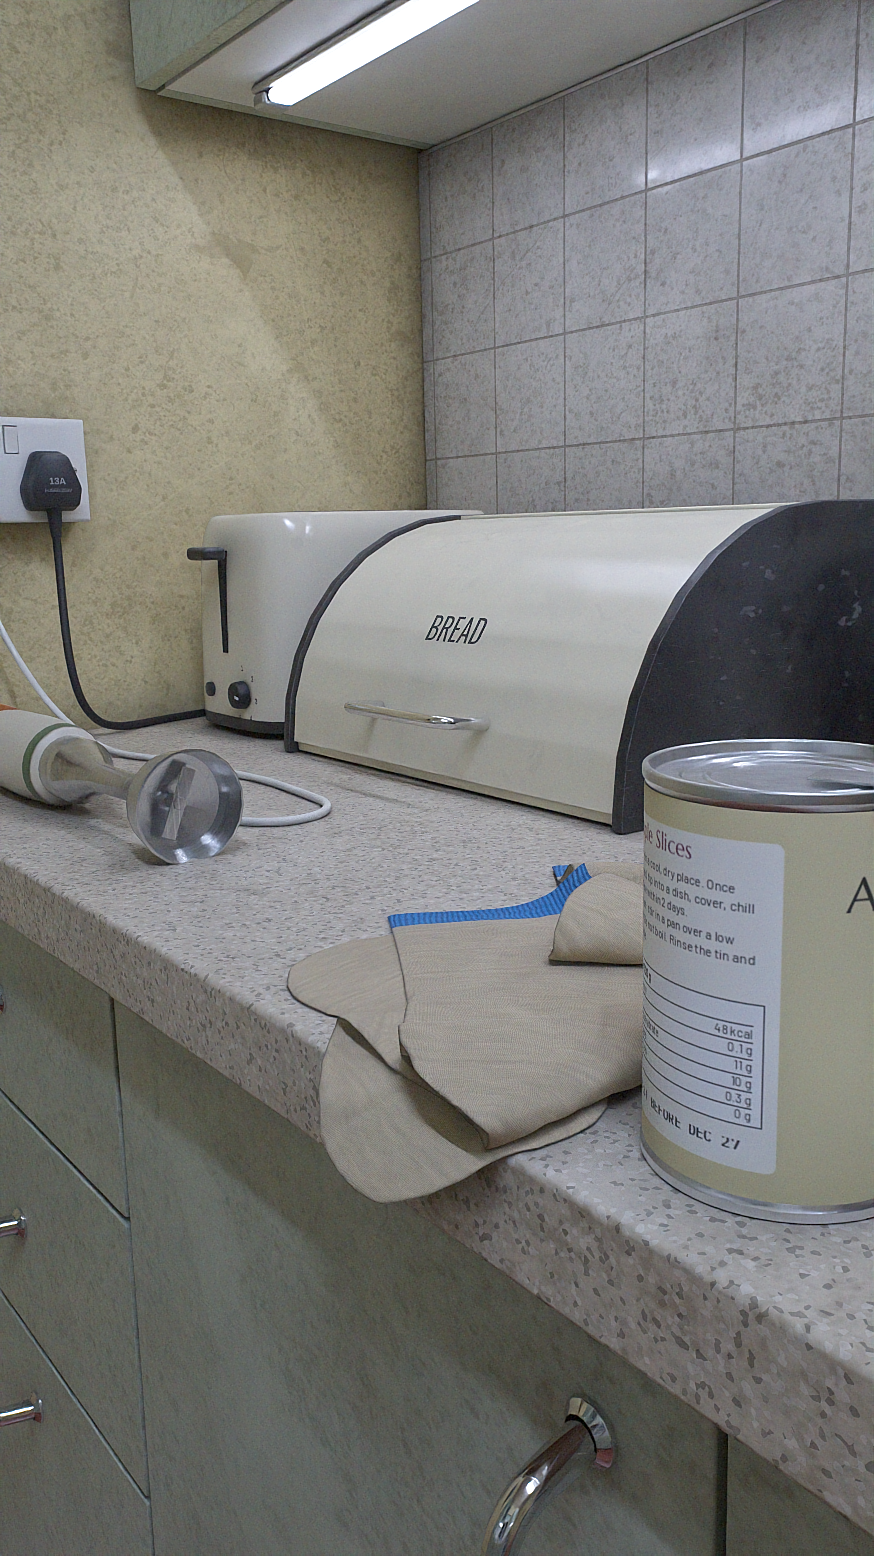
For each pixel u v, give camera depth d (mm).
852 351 909
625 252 1068
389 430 1301
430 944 512
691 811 305
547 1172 338
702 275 1007
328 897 597
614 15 945
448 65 1037
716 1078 312
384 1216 446
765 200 950
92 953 593
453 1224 375
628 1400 352
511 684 787
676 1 924
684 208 1012
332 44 971
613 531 829
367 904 584
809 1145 306
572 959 479
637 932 477
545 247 1144
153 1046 600
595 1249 323
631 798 701
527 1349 387
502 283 1196
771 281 956
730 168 972
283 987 480
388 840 705
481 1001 427
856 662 812
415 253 1290
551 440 1172
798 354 945
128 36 1084
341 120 1167
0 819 782
